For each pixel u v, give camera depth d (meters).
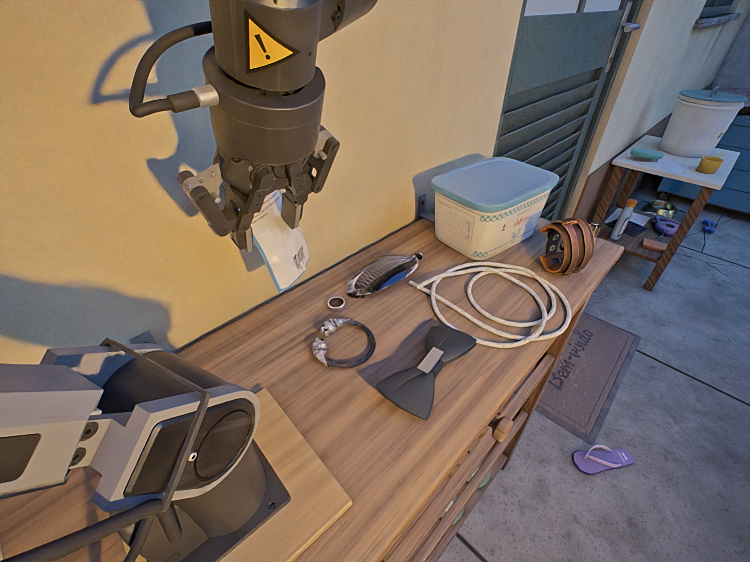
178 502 0.227
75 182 0.299
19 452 0.129
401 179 0.609
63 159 0.287
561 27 0.874
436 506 0.535
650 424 1.210
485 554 0.928
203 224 0.394
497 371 0.405
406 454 0.331
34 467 0.134
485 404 0.372
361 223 0.585
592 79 1.231
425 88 0.553
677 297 1.722
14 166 0.269
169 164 0.343
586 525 0.979
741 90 2.469
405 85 0.520
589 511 1.005
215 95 0.210
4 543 0.277
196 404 0.178
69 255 0.318
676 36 1.531
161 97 0.315
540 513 1.002
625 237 1.832
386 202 0.607
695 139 1.579
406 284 0.527
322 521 0.281
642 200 2.516
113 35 0.276
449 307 0.488
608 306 1.672
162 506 0.164
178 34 0.214
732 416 1.234
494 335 0.448
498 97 0.717
